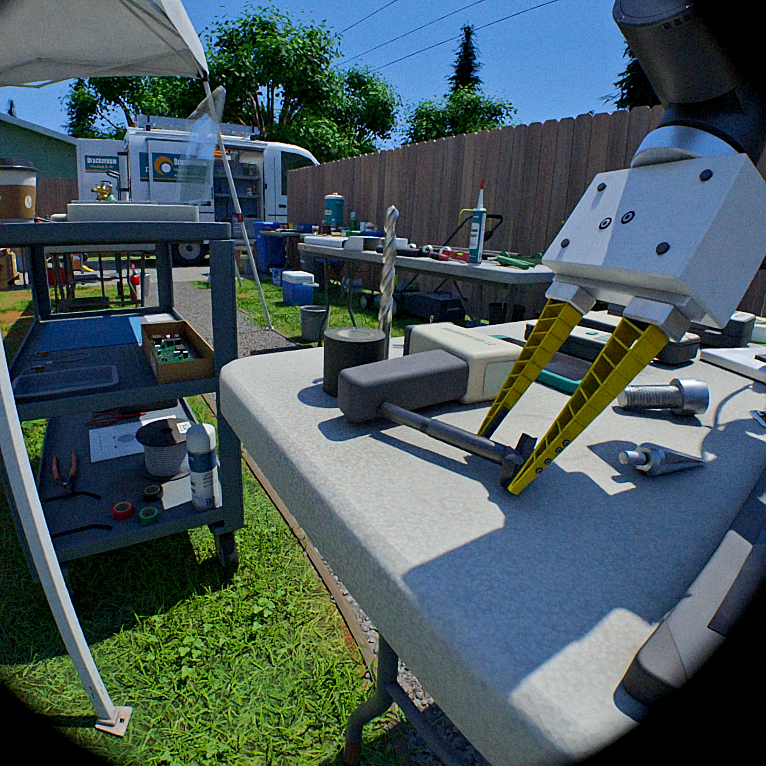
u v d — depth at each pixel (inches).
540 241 134.26
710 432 11.28
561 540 7.20
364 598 7.36
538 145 130.11
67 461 45.28
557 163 125.37
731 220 6.29
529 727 4.26
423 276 184.82
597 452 10.28
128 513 37.08
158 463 43.25
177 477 43.68
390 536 7.32
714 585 5.29
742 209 6.27
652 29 6.30
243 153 377.65
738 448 10.29
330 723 26.90
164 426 45.94
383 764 24.60
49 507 37.42
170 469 43.66
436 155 169.88
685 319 6.87
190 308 168.61
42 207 330.38
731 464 9.51
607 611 5.64
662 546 6.90
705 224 6.30
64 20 91.30
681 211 6.91
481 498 8.44
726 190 6.19
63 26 93.19
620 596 5.89
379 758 25.04
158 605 36.63
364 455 9.93
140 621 34.92
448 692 5.49
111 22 94.62
